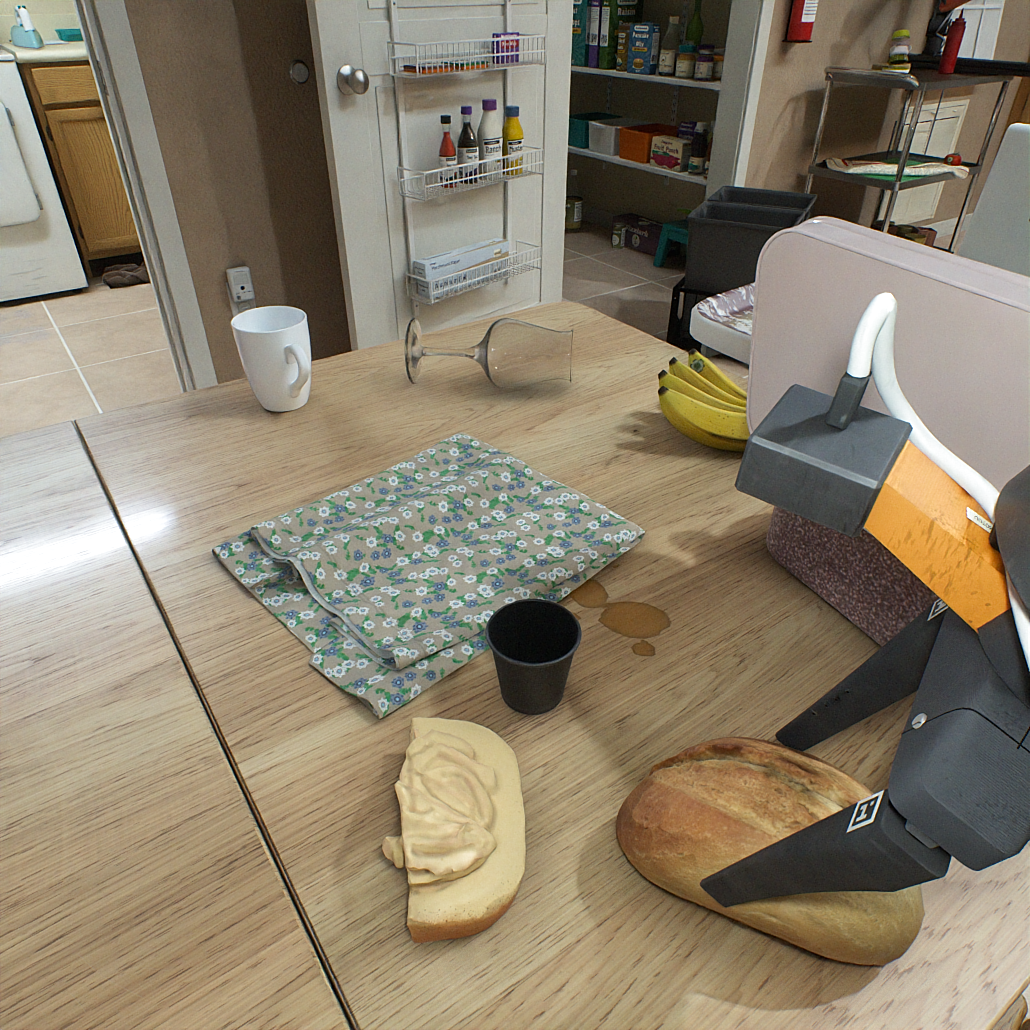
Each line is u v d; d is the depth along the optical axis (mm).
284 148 2045
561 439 808
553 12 2194
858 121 3317
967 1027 355
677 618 582
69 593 606
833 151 3318
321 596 598
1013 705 230
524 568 617
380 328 2196
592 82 4026
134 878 414
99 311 3215
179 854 425
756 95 2890
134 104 1797
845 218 3596
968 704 230
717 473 753
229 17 1834
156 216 1936
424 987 369
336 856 424
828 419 247
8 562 638
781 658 548
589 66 3621
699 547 655
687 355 988
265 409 864
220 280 2114
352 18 1769
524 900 404
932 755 228
